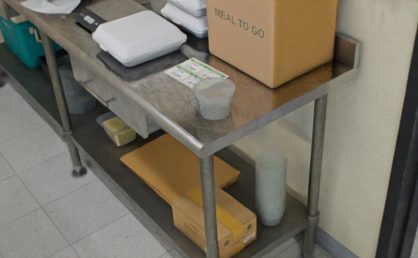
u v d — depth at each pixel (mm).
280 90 1608
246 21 1588
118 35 1777
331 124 1934
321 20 1611
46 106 2784
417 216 1960
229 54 1724
